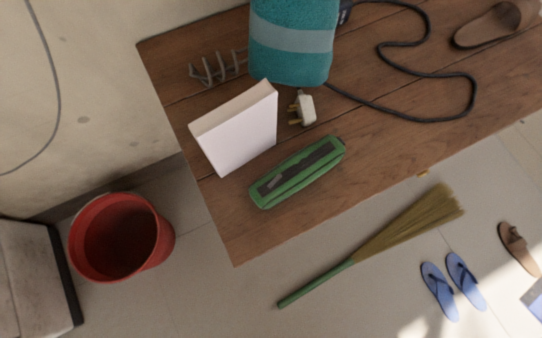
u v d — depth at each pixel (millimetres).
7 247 942
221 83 612
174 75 613
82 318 1123
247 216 525
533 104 613
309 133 579
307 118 553
